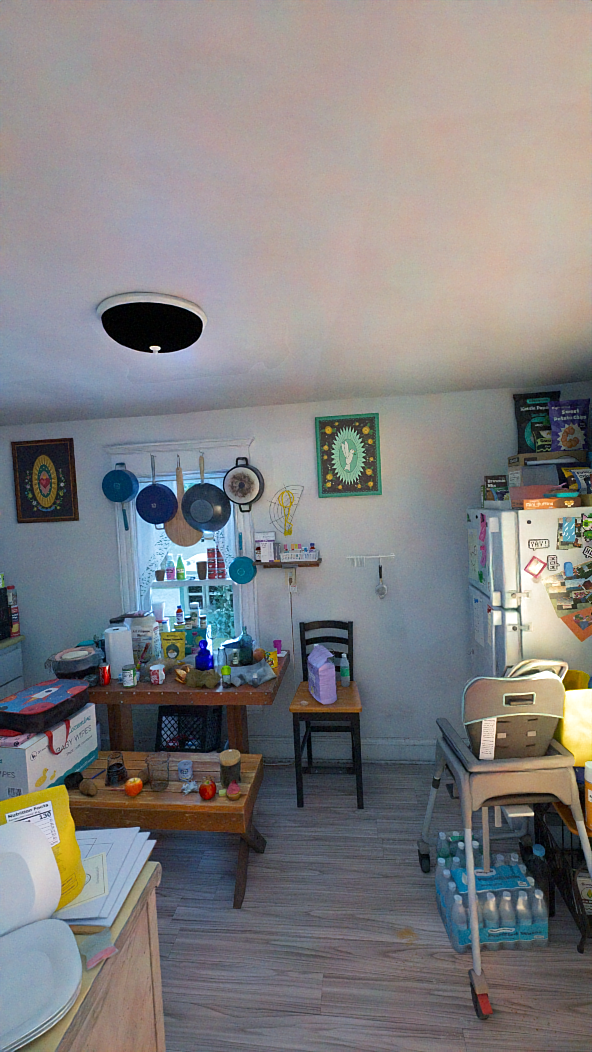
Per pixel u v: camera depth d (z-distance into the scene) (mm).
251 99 776
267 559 3137
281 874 2285
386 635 3177
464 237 1212
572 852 2145
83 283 1347
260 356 2058
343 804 2787
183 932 1999
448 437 3060
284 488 3214
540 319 1830
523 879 1935
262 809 2779
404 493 3114
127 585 3379
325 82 750
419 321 1773
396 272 1371
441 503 3087
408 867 2289
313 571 3218
